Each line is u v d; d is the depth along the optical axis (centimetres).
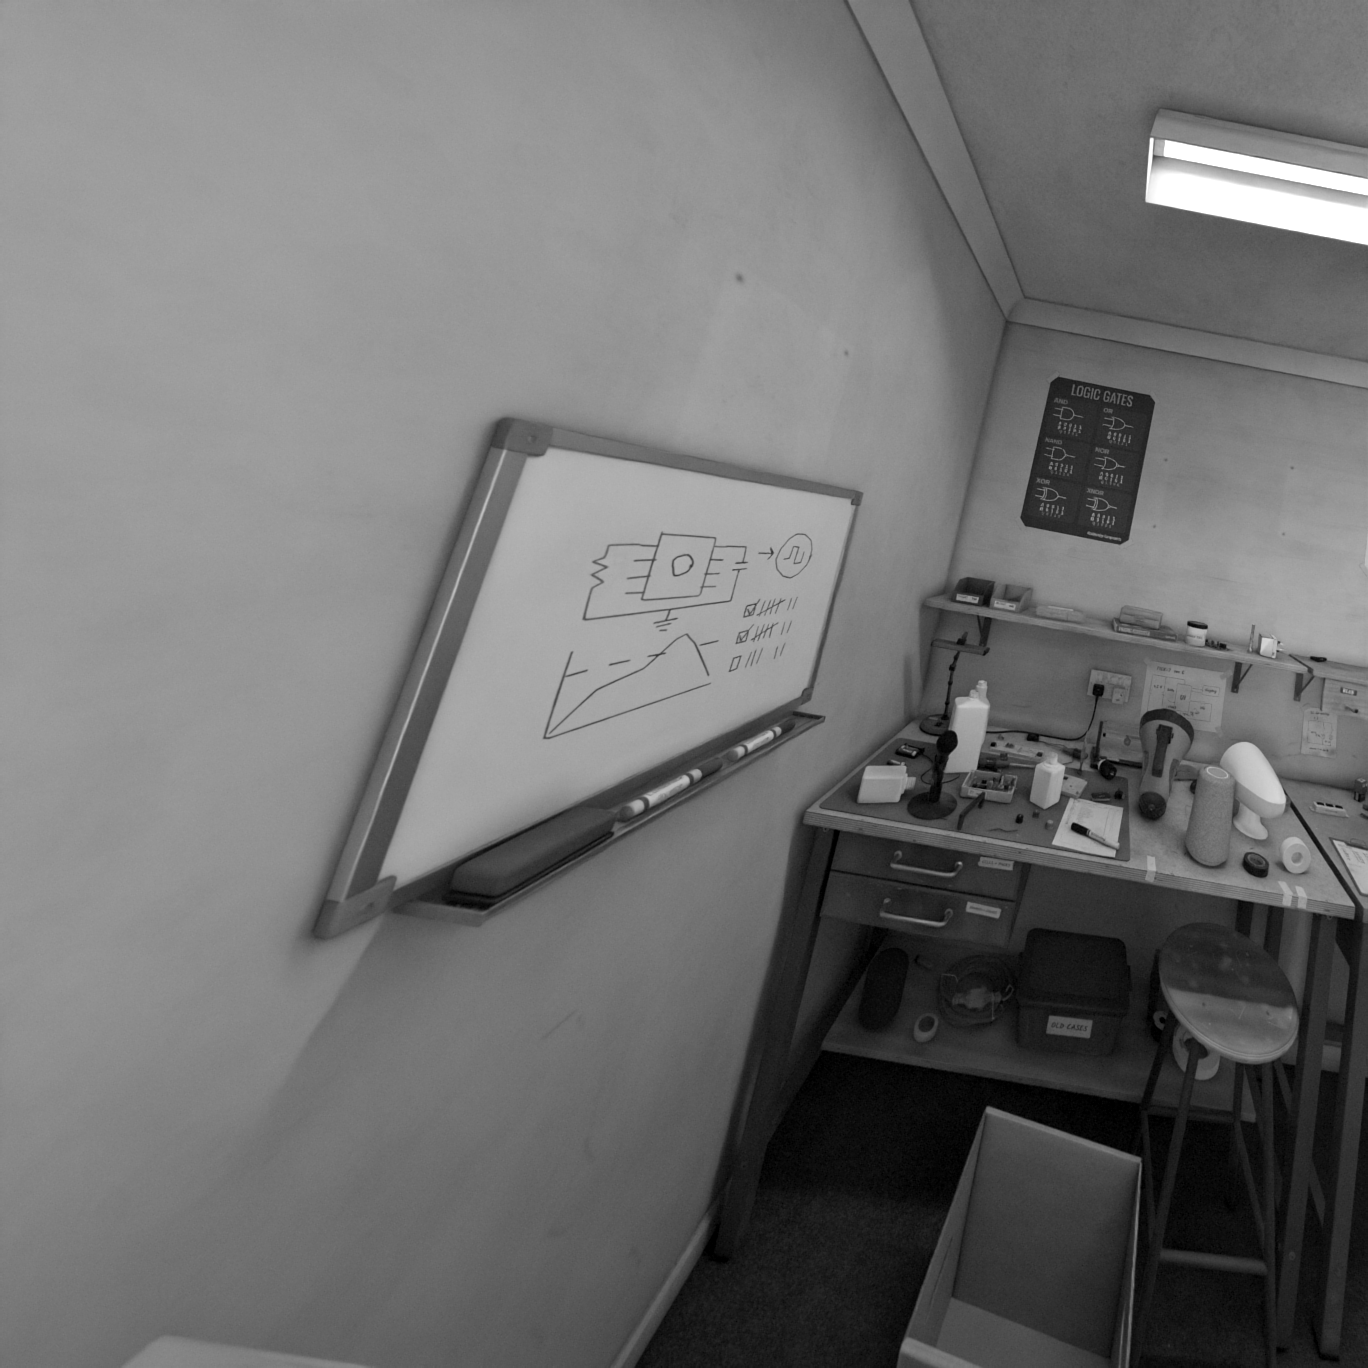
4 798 26.4
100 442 27.3
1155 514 175.3
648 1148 77.9
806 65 70.7
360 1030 42.1
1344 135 90.6
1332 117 87.5
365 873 39.6
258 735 34.2
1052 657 167.6
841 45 76.7
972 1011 129.5
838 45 76.1
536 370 46.0
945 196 117.6
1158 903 158.8
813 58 71.7
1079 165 109.6
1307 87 83.0
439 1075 48.3
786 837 100.5
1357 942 107.7
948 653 166.6
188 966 33.1
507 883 45.0
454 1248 52.5
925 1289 76.3
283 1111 38.5
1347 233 101.6
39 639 26.6
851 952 144.5
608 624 55.7
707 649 70.4
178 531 30.0
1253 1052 93.9
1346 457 180.6
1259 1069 146.7
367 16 33.4
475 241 40.4
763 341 71.9
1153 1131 128.8
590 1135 66.8
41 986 28.3
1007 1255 94.9
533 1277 62.2
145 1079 32.2
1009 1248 95.0
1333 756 165.9
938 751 109.1
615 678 57.7
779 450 79.0
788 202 71.9
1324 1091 146.8
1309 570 174.7
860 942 150.0
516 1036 54.9
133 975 31.1
